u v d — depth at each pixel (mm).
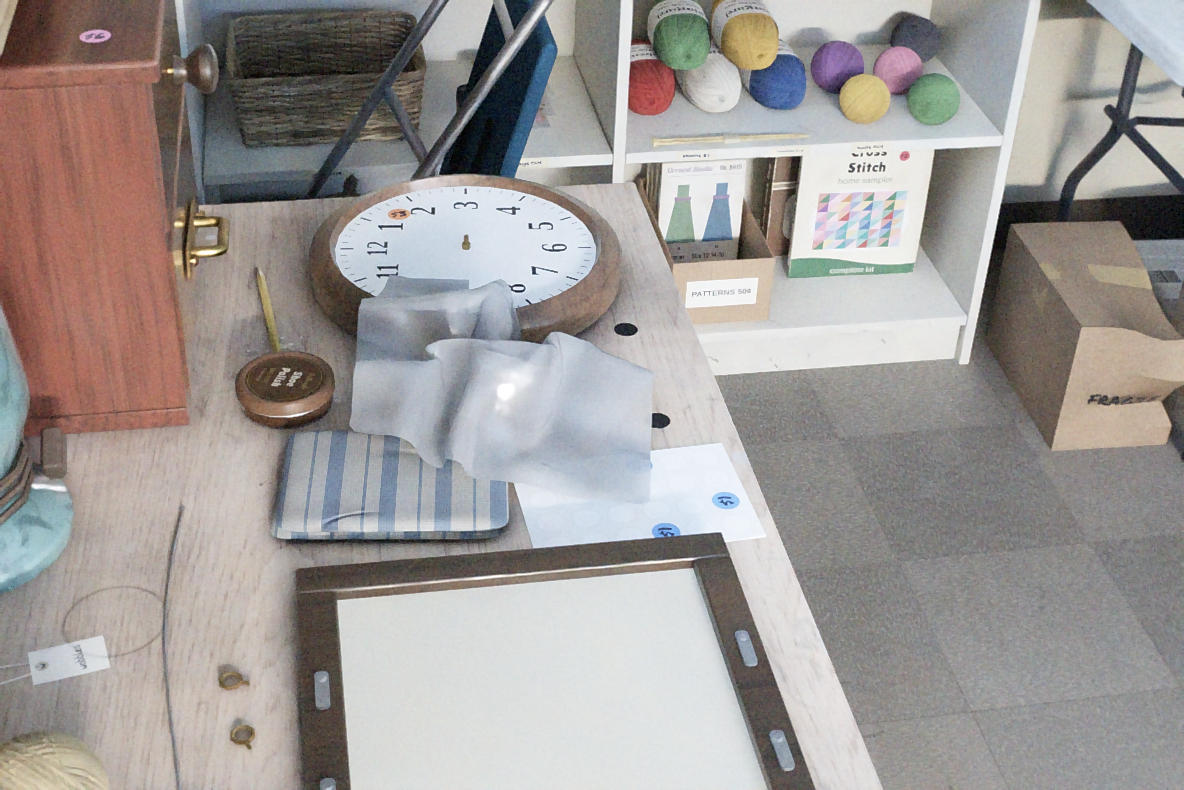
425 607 985
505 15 1952
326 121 2422
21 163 1005
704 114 2587
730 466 1123
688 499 1092
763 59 2515
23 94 979
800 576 2355
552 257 1291
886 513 2480
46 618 978
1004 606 2317
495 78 1914
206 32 2623
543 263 1283
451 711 916
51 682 935
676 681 941
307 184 2813
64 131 998
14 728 905
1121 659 2236
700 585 1005
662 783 878
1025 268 2688
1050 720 2138
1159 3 2246
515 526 1064
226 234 1218
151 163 1020
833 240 2807
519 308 1215
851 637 2255
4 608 984
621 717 917
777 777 874
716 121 2568
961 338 2798
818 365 2791
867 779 898
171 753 895
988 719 2136
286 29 2564
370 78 2384
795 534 2432
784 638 987
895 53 2638
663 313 1282
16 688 930
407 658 949
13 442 977
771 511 2474
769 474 2549
